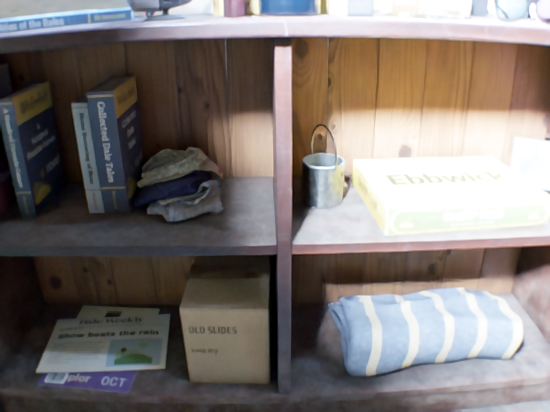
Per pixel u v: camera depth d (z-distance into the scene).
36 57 0.946
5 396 0.939
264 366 0.928
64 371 0.961
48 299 1.200
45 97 0.927
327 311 1.171
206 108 1.001
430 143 1.039
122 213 0.900
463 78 0.979
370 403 0.948
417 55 0.959
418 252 1.153
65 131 1.015
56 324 1.109
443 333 0.915
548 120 1.018
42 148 0.916
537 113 1.011
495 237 0.787
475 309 0.967
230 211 0.902
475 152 1.048
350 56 0.960
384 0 0.876
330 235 0.809
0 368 0.958
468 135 1.032
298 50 0.955
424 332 0.914
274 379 0.962
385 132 1.028
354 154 1.048
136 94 0.958
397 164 0.968
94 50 0.945
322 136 1.030
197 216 0.884
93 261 1.152
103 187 0.877
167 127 1.017
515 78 0.978
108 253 0.788
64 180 1.026
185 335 0.900
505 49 0.953
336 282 1.184
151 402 0.924
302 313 1.166
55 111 0.996
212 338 0.901
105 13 0.691
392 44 0.950
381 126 1.022
